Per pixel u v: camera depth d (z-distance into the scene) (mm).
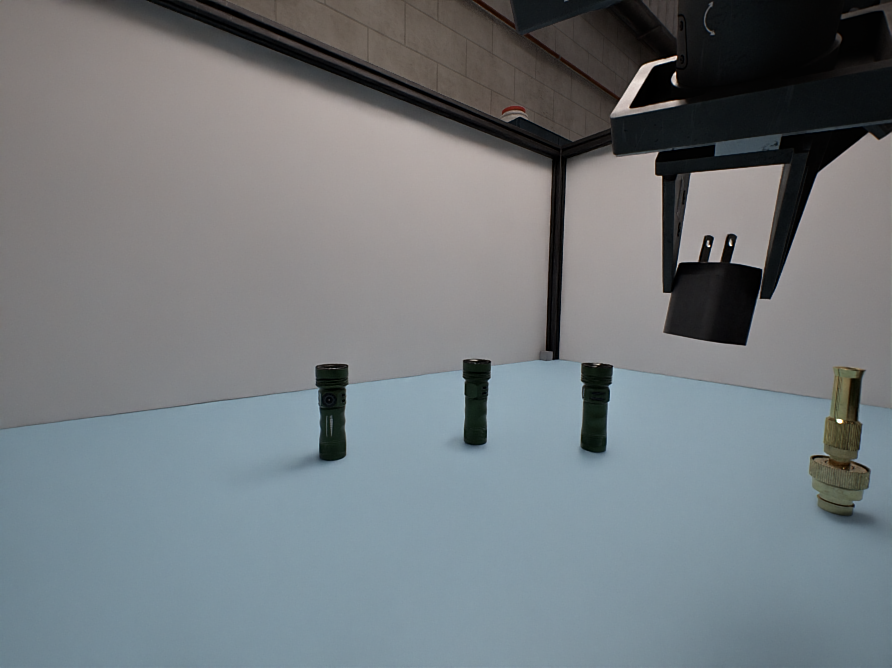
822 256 720
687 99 168
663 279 228
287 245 699
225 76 621
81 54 518
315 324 741
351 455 429
